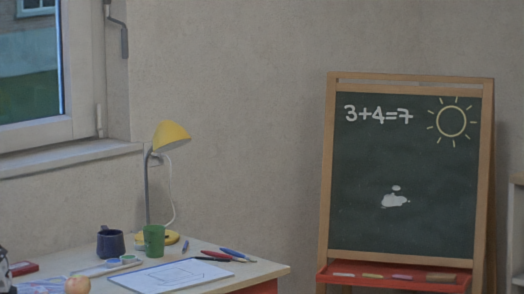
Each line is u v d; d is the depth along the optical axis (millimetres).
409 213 4822
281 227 5083
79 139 4543
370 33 5270
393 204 4839
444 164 4784
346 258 4890
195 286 3850
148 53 4539
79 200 4427
